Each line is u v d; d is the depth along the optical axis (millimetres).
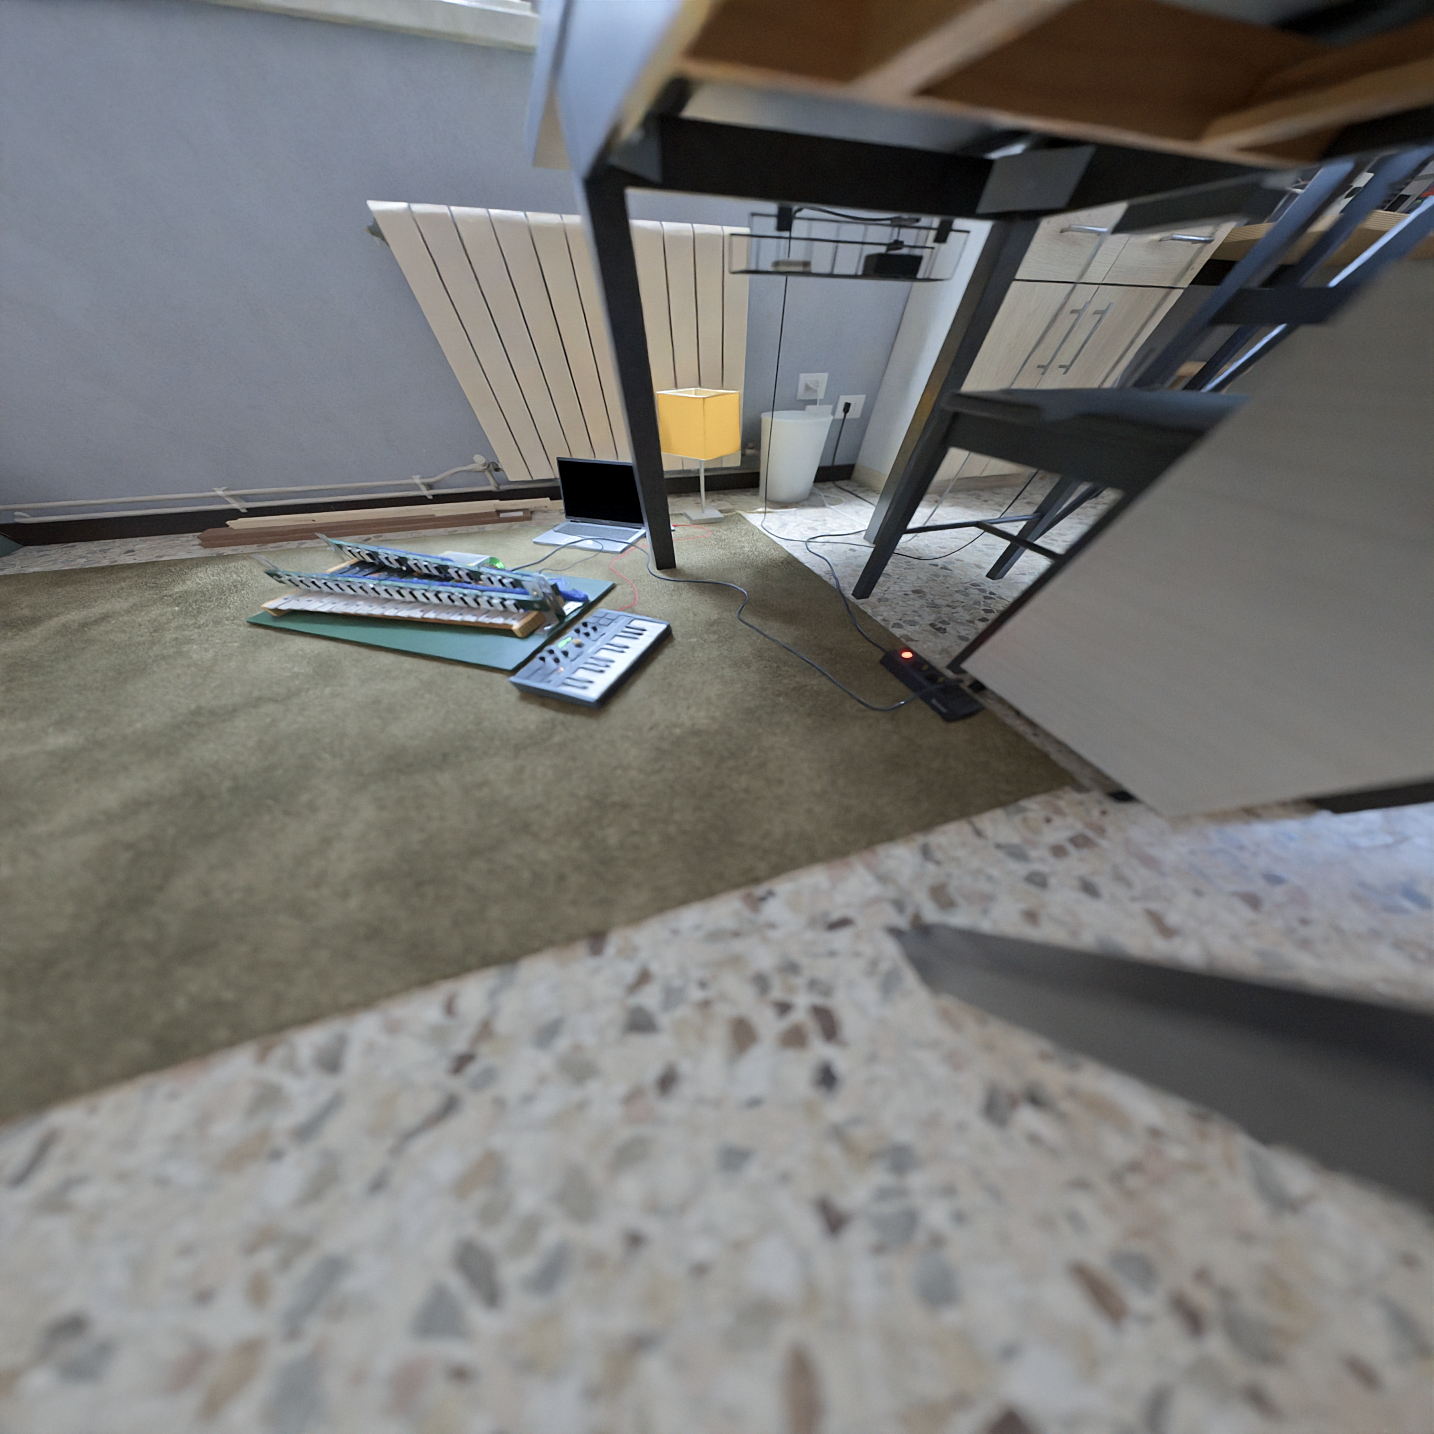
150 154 671
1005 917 423
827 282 1068
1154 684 417
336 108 680
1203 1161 299
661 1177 291
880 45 250
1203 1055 146
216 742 574
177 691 655
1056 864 466
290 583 783
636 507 1124
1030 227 596
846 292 1099
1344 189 441
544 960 390
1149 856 474
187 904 415
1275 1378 237
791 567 1014
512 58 684
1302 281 479
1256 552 321
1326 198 444
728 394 942
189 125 659
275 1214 277
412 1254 266
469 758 559
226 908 412
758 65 258
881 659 715
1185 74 312
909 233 1026
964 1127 311
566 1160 297
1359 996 132
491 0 663
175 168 688
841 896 437
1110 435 404
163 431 970
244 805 500
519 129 745
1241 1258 268
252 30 610
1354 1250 271
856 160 508
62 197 683
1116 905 433
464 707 634
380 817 491
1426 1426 227
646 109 428
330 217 772
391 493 1198
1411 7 288
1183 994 162
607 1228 274
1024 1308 253
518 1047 343
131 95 627
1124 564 404
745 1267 264
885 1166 296
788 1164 296
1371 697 295
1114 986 184
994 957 264
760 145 477
